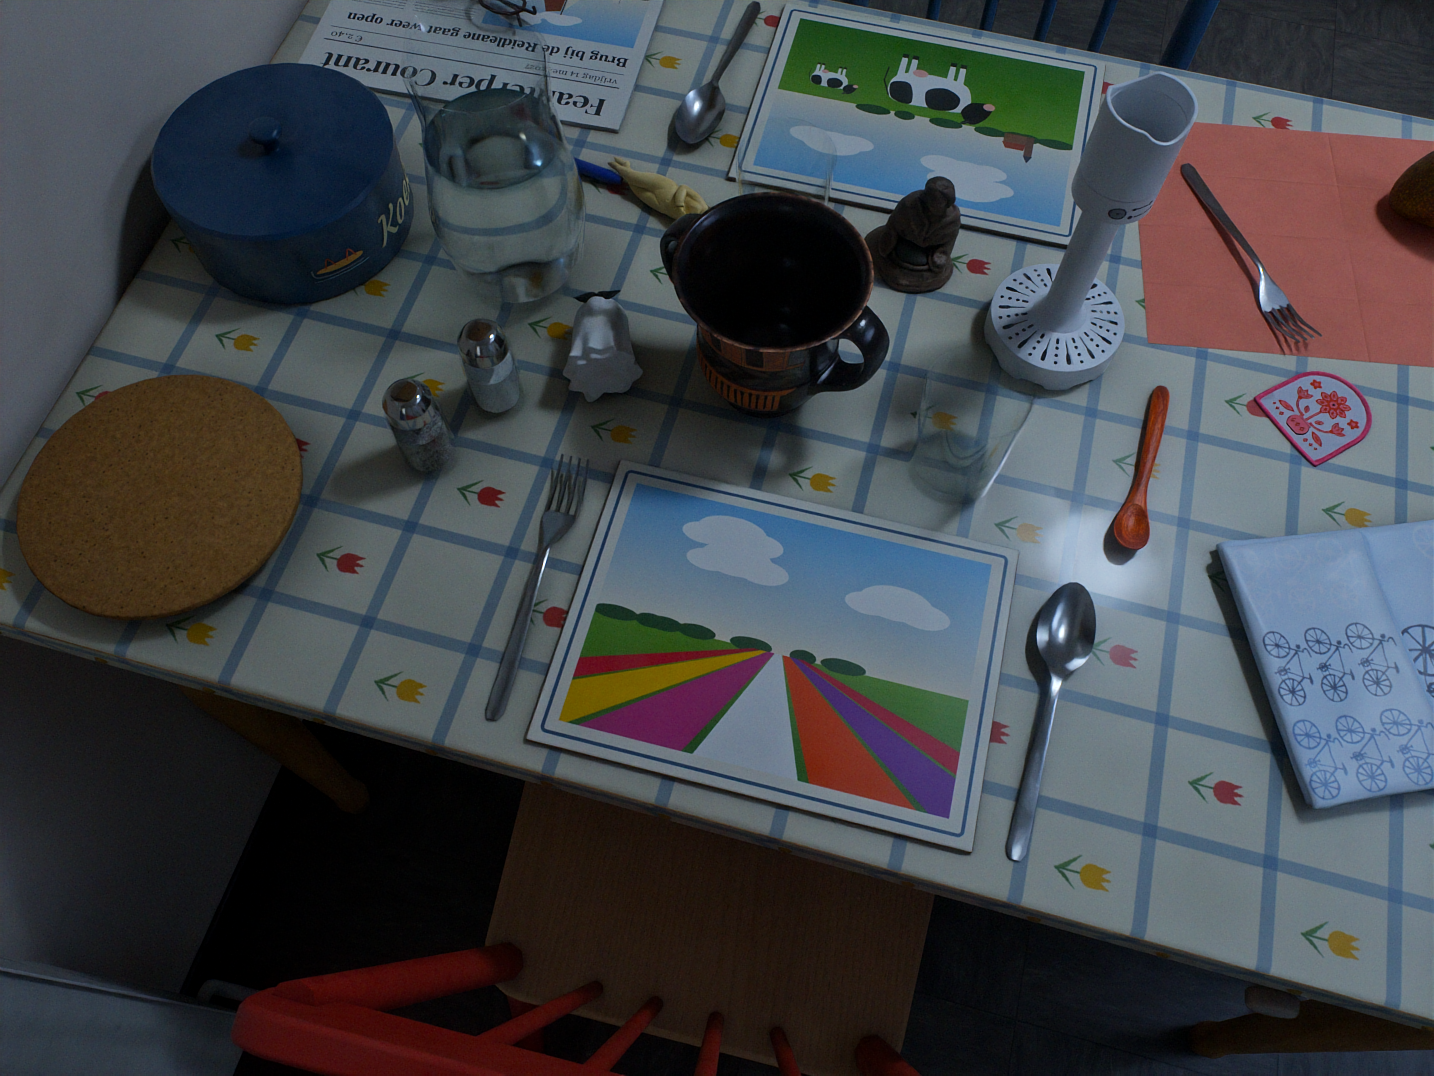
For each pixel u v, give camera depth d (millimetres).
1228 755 744
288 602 781
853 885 985
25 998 805
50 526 774
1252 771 739
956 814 719
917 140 968
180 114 870
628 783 730
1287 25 2122
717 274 801
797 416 852
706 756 733
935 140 968
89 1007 888
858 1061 908
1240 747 746
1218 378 872
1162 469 837
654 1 1038
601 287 902
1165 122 712
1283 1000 746
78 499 783
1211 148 975
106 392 853
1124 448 844
